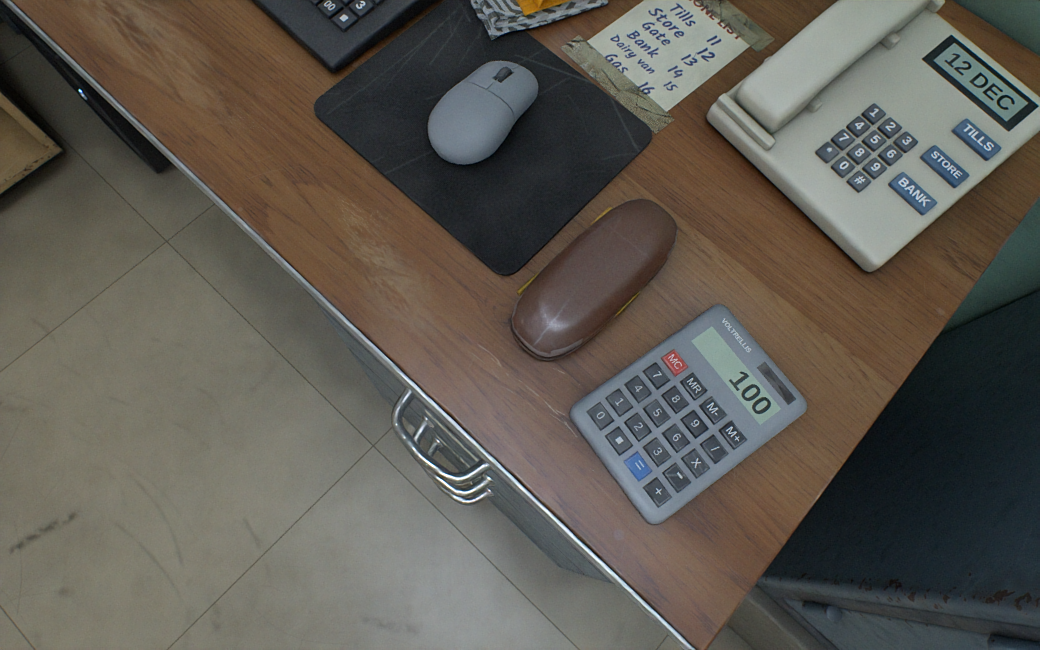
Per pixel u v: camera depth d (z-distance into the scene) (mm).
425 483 1195
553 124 562
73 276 1295
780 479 474
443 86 569
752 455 479
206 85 563
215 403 1225
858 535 700
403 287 510
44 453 1181
